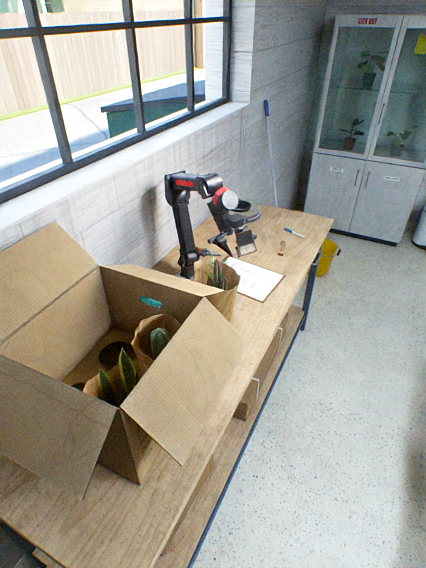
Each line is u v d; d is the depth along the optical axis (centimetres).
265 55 220.9
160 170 155.8
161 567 134.7
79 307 109.5
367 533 159.0
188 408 82.1
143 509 88.5
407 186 306.6
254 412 185.8
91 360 116.6
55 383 78.3
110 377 96.6
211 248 183.1
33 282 97.8
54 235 107.7
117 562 80.1
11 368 82.3
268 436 194.6
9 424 78.4
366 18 259.7
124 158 141.0
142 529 85.1
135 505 89.2
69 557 80.8
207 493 155.1
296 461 184.0
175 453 75.8
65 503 89.6
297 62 278.0
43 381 79.2
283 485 174.8
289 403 210.7
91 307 114.8
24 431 77.0
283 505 167.8
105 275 114.2
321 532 159.3
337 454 186.9
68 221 117.7
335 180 331.1
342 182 329.2
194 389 85.3
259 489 173.4
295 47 264.7
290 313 245.3
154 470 95.9
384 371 229.0
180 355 87.0
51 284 100.5
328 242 310.3
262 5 198.8
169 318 109.3
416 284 300.1
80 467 71.6
